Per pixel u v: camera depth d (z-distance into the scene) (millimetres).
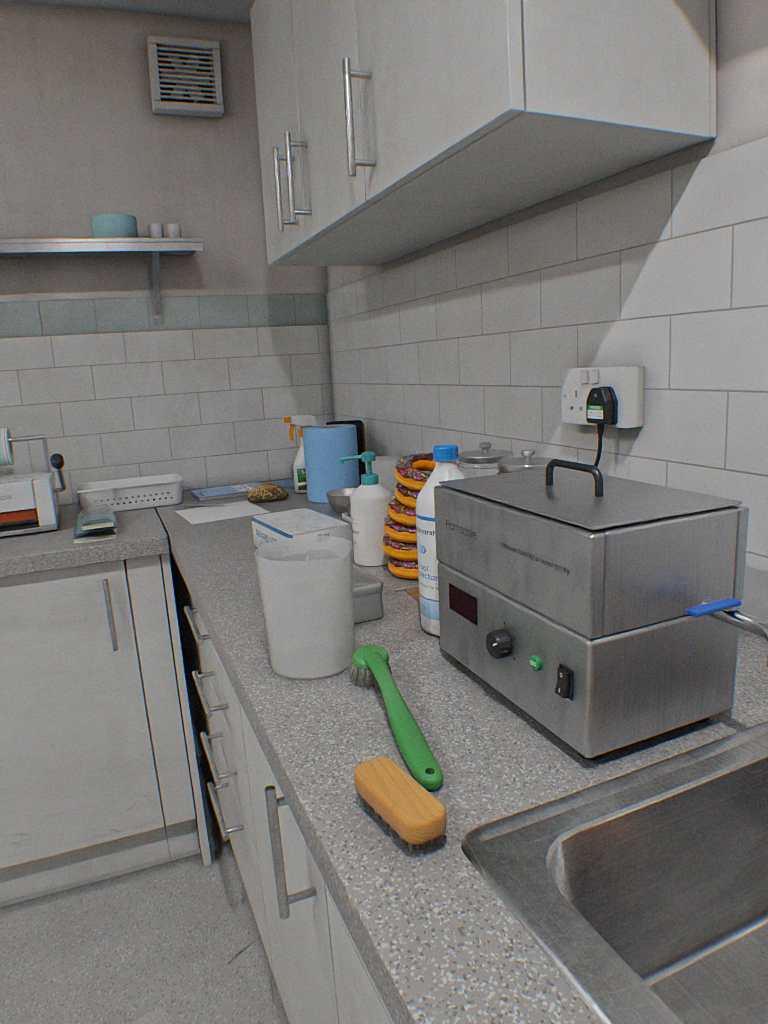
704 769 572
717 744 605
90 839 1633
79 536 1580
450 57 790
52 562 1457
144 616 1594
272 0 1394
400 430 1799
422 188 1010
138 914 1607
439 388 1565
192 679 2020
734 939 594
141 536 1553
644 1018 352
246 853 1358
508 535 651
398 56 910
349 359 2083
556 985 380
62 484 1682
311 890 762
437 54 816
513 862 479
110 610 1519
